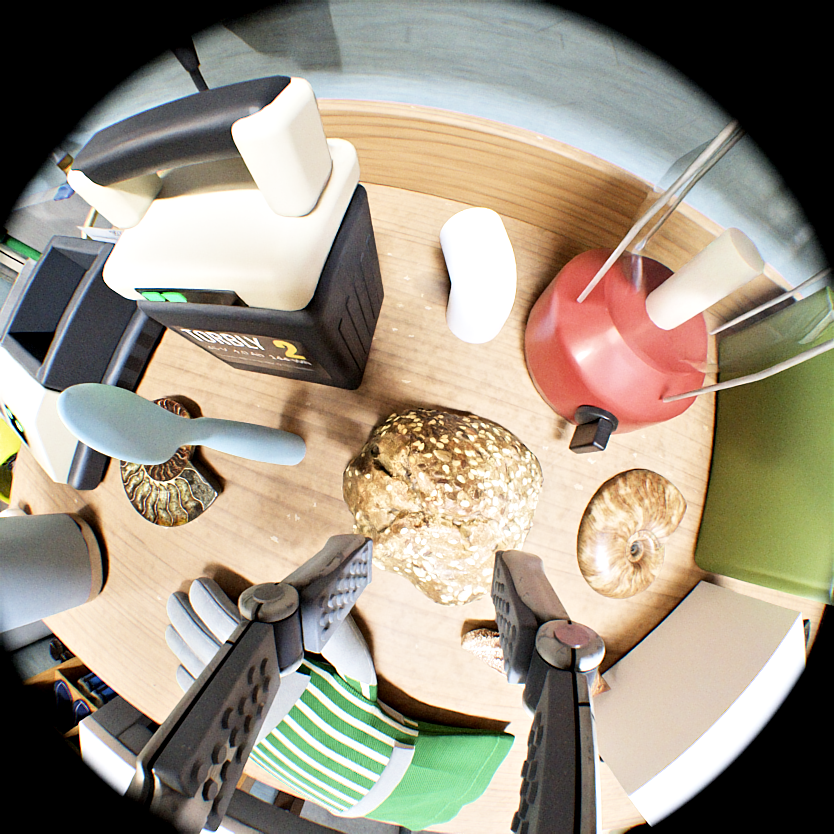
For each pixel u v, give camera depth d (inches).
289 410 7.44
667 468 7.06
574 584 6.75
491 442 5.96
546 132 5.49
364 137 6.61
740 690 3.09
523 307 7.71
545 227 7.93
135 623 6.70
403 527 5.67
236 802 5.93
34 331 6.02
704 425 7.19
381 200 8.29
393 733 5.17
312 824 6.24
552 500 7.04
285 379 7.55
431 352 7.57
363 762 4.50
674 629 5.81
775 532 4.25
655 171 5.06
